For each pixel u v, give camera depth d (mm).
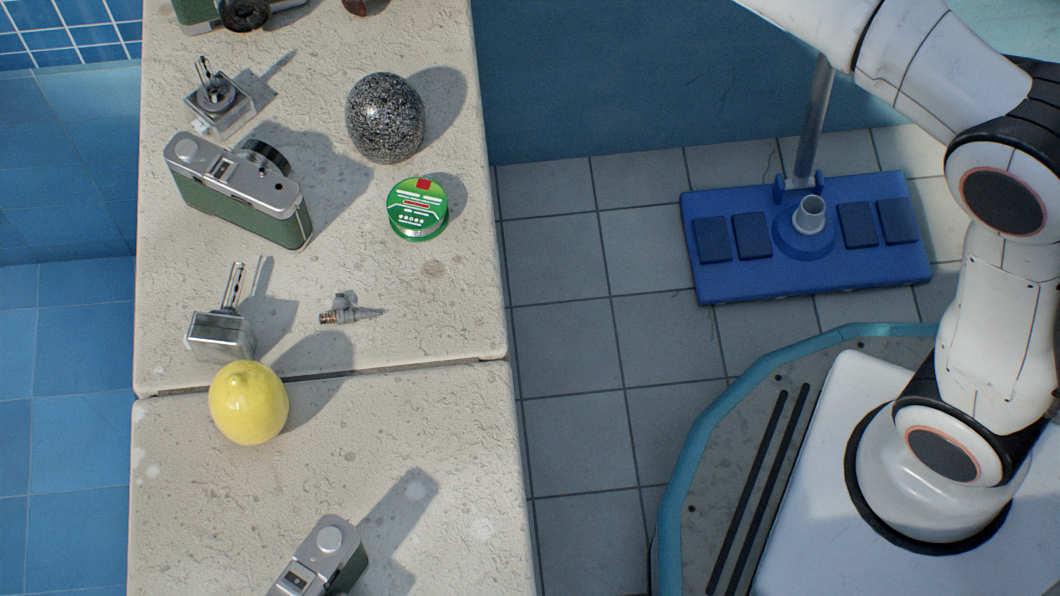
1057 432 1411
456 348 1066
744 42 1938
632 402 1963
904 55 914
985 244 995
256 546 995
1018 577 1342
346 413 1042
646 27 1884
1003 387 1098
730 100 2060
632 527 1878
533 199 2121
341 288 1091
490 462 1022
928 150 2149
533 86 1976
